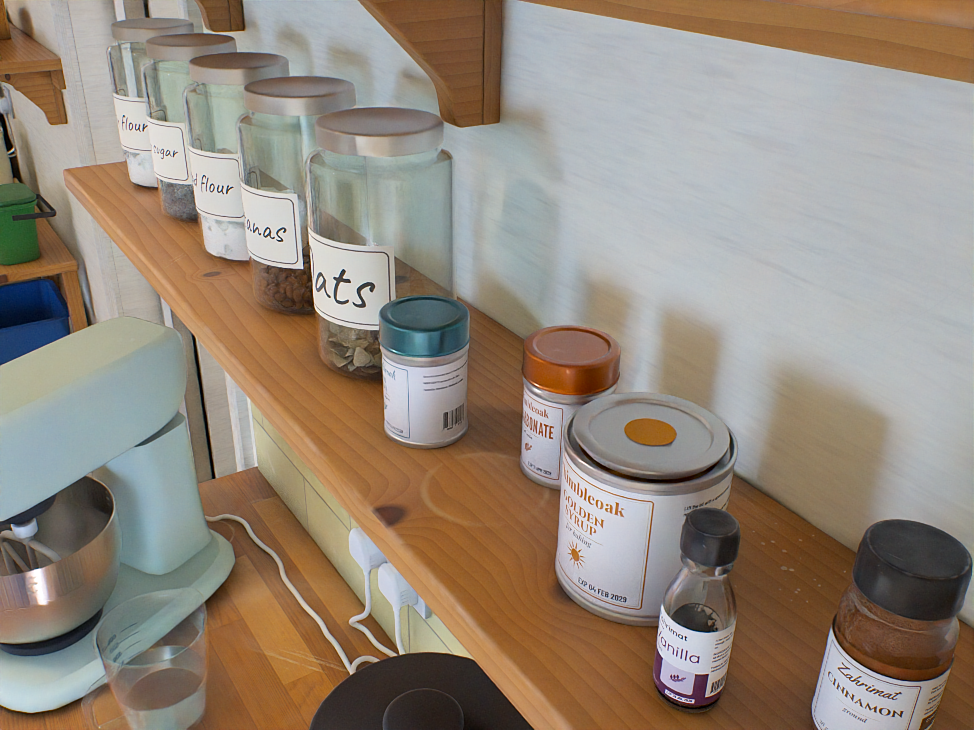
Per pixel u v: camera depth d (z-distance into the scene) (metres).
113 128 2.030
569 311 0.688
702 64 0.523
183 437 1.198
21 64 2.018
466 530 0.523
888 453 0.482
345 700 0.611
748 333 0.544
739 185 0.522
